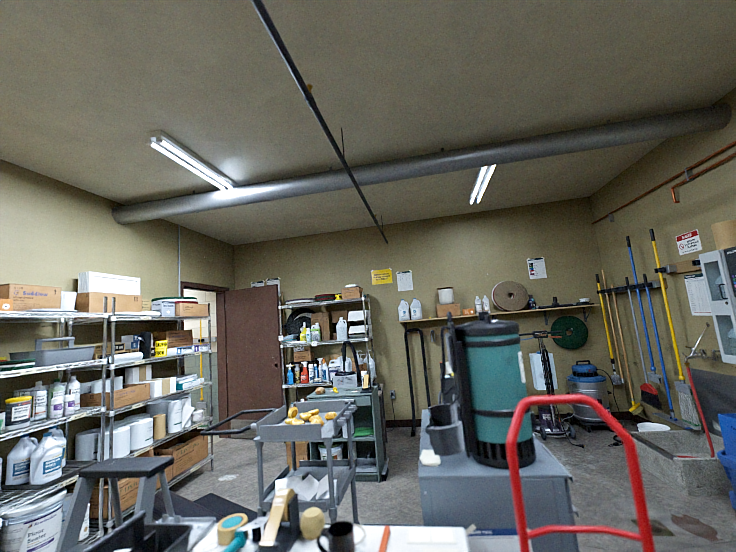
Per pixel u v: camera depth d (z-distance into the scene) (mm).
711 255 2401
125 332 3232
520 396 1263
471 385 1313
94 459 2584
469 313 4279
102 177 2789
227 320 4858
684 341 3033
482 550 1164
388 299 4726
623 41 1816
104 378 2494
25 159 2431
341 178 2841
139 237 3515
